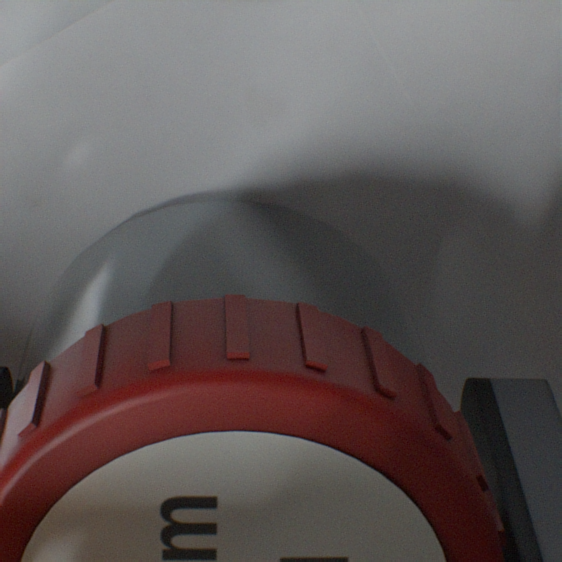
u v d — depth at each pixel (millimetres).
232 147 112
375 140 113
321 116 111
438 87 111
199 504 86
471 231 116
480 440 107
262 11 107
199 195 114
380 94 111
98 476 84
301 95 111
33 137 111
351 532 87
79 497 85
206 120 111
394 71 110
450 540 88
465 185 115
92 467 84
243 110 111
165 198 114
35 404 87
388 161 113
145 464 84
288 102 111
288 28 108
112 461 84
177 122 111
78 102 110
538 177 115
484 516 88
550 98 112
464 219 116
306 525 87
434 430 87
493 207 116
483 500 88
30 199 113
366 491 86
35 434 84
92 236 115
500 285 119
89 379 85
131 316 92
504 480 99
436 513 87
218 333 87
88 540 87
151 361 84
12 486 85
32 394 89
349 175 114
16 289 116
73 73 109
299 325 89
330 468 85
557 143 113
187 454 84
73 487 85
